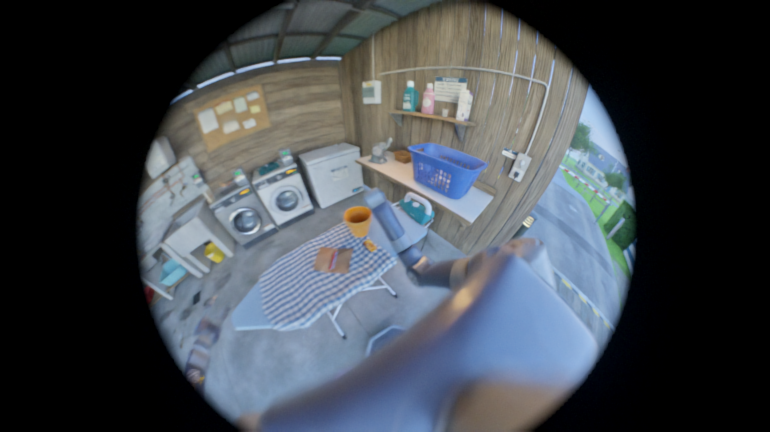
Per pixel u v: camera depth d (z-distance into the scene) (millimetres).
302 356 942
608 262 1319
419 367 64
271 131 1557
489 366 58
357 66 1315
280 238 1880
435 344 74
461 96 732
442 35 571
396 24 672
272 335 1021
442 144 1223
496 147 880
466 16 346
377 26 863
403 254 473
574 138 10527
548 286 89
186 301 943
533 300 83
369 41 964
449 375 58
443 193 1045
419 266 456
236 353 793
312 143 2092
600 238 1877
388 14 622
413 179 1225
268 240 1845
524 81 460
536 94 457
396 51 903
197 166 1012
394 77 1125
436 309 103
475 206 976
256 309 474
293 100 1486
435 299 1360
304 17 474
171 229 823
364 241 736
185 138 703
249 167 1610
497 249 251
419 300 1358
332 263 662
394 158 1593
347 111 1995
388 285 1470
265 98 1219
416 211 867
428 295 1392
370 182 2571
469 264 267
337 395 54
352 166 2224
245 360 778
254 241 1740
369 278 620
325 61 1360
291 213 1929
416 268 451
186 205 1071
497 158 918
